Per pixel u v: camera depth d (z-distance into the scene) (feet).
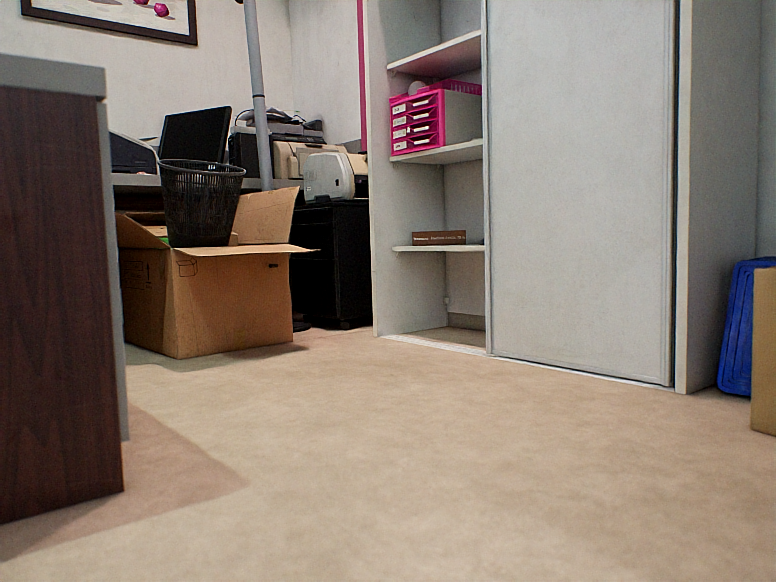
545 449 4.017
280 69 12.508
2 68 3.057
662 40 5.199
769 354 4.119
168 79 11.117
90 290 3.365
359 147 10.922
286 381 6.143
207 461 3.983
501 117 6.647
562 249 6.163
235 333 7.887
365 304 9.548
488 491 3.392
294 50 12.530
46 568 2.723
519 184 6.527
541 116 6.235
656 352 5.465
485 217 6.896
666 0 5.107
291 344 8.273
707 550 2.707
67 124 3.251
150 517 3.197
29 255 3.173
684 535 2.845
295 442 4.302
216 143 10.272
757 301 4.167
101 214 3.380
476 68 8.555
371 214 8.513
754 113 5.775
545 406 4.998
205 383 6.162
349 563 2.689
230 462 3.953
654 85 5.285
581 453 3.925
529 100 6.337
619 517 3.041
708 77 5.158
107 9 10.372
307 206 9.641
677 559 2.642
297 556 2.761
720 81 5.300
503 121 6.630
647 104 5.347
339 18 11.199
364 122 10.811
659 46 5.223
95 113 3.334
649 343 5.510
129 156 9.515
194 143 10.500
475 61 8.204
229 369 6.794
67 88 3.242
